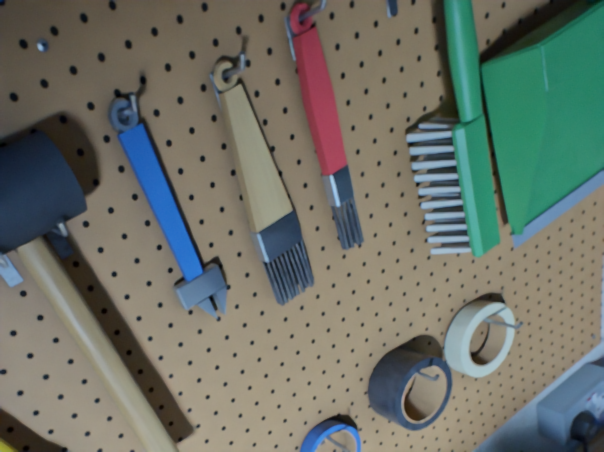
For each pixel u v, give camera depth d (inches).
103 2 15.41
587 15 21.00
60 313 15.73
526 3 23.77
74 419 19.05
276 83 18.92
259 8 17.77
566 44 20.85
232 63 17.87
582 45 21.23
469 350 30.45
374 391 26.41
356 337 25.38
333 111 19.55
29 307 16.96
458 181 22.04
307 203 21.30
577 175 26.29
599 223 32.58
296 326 23.16
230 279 20.56
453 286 27.83
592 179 26.91
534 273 31.08
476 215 21.61
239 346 21.88
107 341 16.64
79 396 18.86
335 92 20.30
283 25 18.39
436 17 21.59
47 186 13.74
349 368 25.84
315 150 20.67
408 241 25.02
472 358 30.86
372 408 27.28
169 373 20.51
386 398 25.72
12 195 13.43
